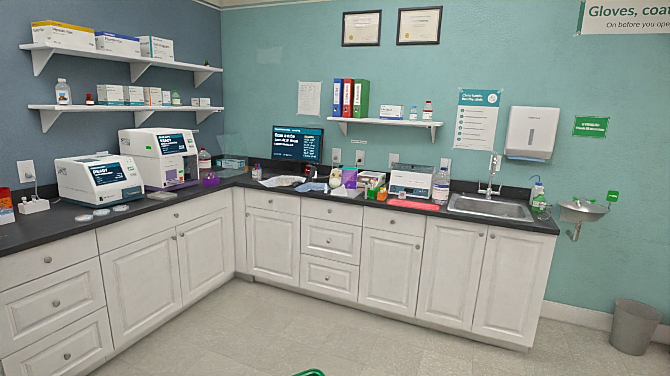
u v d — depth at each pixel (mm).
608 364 2073
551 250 1891
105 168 1904
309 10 2784
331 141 2954
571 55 2163
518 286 2003
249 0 2976
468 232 2060
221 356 2042
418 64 2544
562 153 2299
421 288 2247
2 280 1356
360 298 2447
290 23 2872
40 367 1527
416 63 2548
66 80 2021
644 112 2073
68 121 2064
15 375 1434
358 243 2360
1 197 1684
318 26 2783
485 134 2463
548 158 2256
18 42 1773
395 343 2223
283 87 3025
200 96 3037
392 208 2181
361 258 2376
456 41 2411
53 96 1968
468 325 2173
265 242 2681
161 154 2173
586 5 2075
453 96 2496
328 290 2542
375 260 2337
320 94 2902
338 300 2641
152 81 2570
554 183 2356
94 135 2223
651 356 2146
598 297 2392
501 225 1944
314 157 2847
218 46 3155
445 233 2109
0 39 1700
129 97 2226
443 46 2451
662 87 2012
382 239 2291
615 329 2218
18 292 1415
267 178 2749
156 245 2072
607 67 2101
